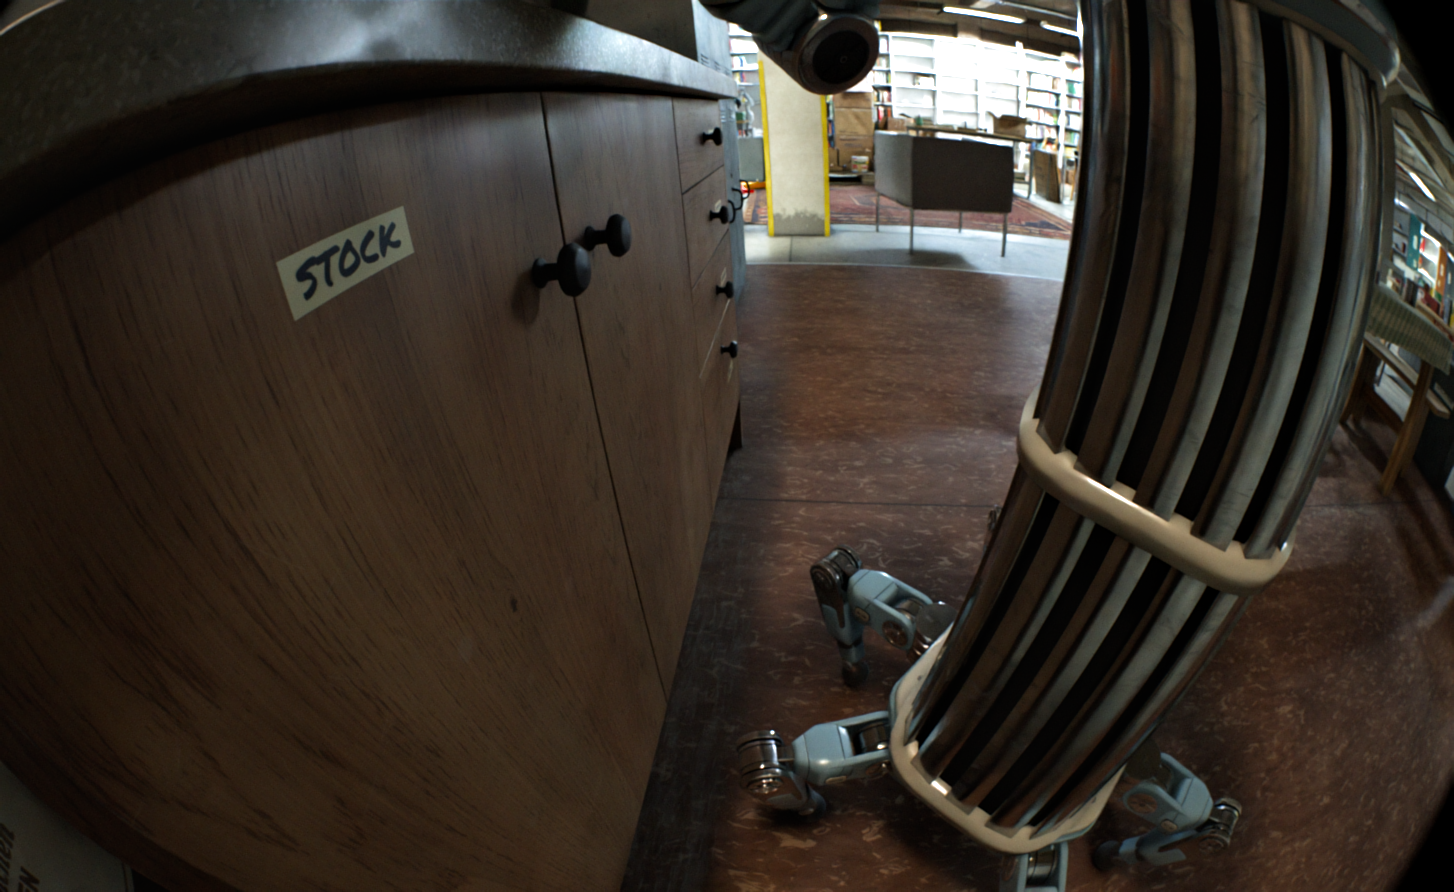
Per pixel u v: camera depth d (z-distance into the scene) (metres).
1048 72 6.396
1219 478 0.211
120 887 0.087
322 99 0.134
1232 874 0.349
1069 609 0.331
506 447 0.303
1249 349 0.189
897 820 0.646
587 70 0.274
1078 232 0.272
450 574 0.250
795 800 0.564
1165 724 0.637
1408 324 0.454
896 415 1.527
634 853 0.648
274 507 0.145
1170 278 0.207
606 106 0.409
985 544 0.842
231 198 0.112
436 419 0.238
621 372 0.496
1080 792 0.323
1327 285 0.130
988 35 6.883
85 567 0.072
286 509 0.151
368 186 0.174
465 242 0.247
